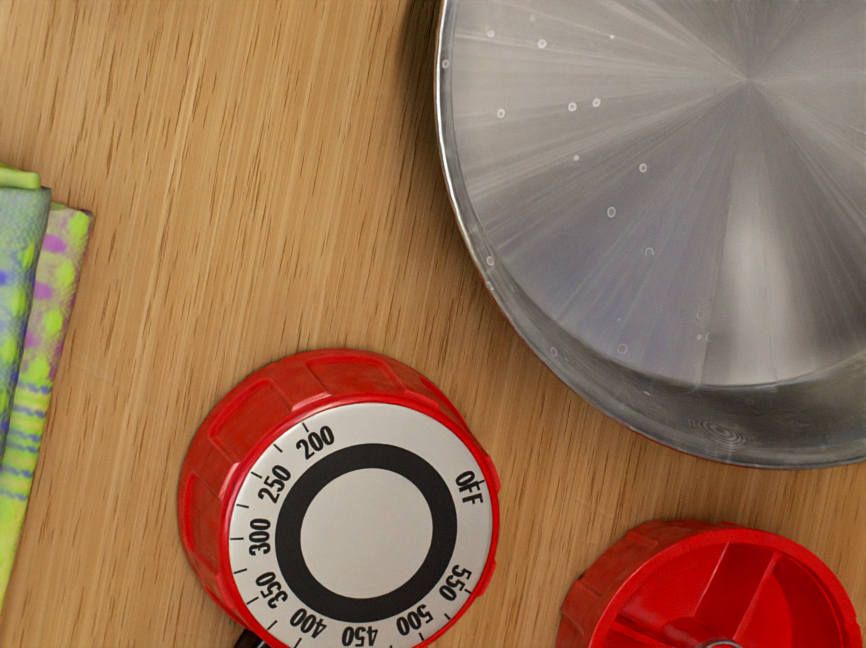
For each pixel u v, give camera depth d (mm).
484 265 370
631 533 425
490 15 395
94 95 387
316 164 401
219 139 395
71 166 387
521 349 417
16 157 384
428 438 384
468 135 396
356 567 385
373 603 387
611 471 426
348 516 382
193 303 397
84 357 392
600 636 402
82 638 399
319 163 401
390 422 381
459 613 392
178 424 399
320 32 398
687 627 424
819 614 426
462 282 412
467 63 394
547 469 422
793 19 413
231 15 393
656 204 409
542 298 405
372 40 401
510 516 421
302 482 379
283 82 397
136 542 400
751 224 416
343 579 384
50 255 380
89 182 389
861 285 424
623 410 382
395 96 404
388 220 406
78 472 395
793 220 418
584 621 409
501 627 424
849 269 423
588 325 408
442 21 361
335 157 402
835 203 420
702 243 413
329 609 385
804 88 415
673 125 408
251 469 375
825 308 422
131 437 397
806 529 441
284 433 376
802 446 395
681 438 386
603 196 406
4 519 383
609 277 408
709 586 431
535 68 399
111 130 389
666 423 386
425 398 384
